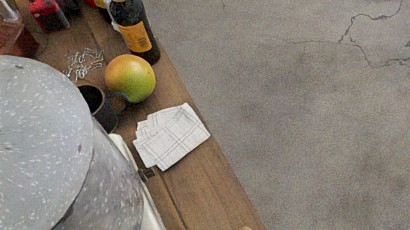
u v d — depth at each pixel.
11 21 0.938
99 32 0.973
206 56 1.947
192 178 0.817
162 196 0.801
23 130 0.463
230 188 0.808
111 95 0.797
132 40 0.843
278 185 1.671
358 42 1.989
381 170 1.703
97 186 0.506
